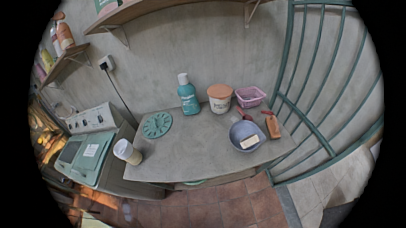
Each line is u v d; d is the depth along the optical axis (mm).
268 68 563
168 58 453
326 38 190
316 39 239
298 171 442
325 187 447
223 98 458
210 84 589
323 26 178
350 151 127
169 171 333
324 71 255
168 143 436
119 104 563
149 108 631
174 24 354
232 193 741
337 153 201
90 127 437
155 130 496
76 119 409
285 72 513
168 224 526
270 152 339
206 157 370
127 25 300
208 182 694
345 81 165
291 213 431
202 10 330
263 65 546
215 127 481
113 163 357
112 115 444
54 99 330
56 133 508
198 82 569
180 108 625
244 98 602
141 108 619
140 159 359
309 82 354
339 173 449
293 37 363
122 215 503
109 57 350
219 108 514
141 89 532
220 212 615
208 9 329
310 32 253
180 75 436
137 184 467
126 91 517
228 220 545
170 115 575
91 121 429
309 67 309
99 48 314
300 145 421
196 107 544
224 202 684
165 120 551
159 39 384
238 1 300
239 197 700
